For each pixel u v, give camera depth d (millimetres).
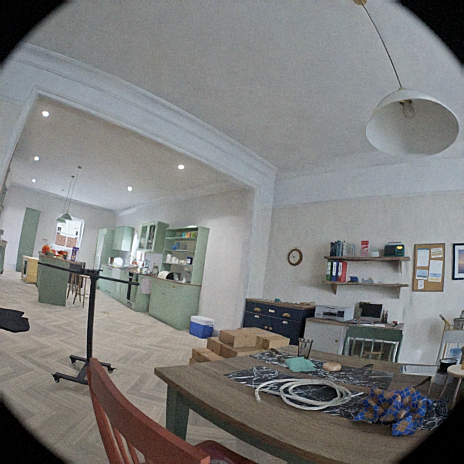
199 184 5241
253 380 792
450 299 1964
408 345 2194
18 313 2555
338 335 2385
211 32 1550
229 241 4626
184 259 5431
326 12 1164
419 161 2523
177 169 4563
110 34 1491
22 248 6226
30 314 2782
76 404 1216
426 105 698
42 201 7084
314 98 2208
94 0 1061
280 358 1089
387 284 2391
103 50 1680
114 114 2252
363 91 1904
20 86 1458
